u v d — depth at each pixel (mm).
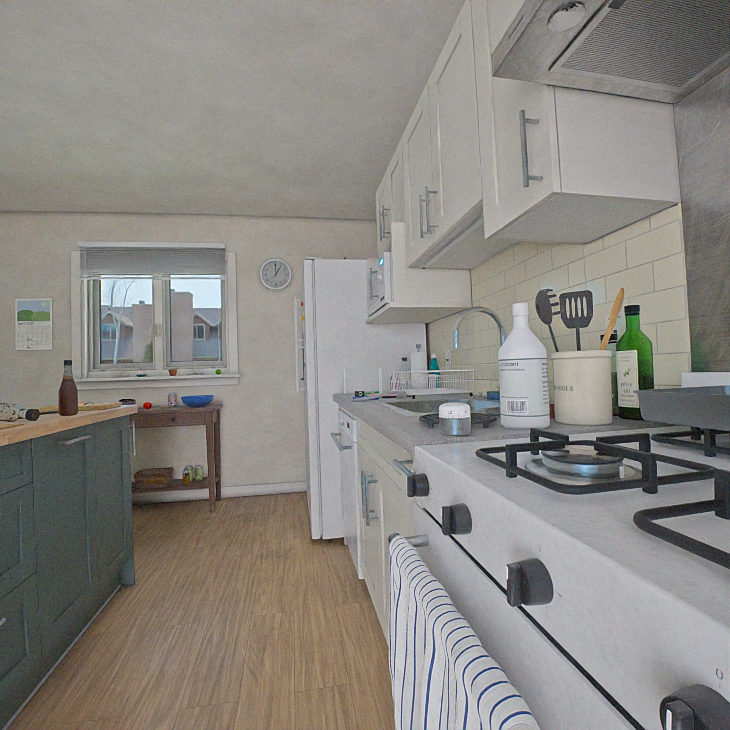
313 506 2319
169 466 3219
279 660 1376
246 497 3280
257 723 1115
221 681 1280
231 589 1857
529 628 352
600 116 814
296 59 1685
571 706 296
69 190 2766
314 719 1126
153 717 1135
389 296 1908
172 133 2173
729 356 756
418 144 1624
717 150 760
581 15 617
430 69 1768
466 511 484
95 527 1563
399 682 542
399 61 1716
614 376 949
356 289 2403
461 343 2006
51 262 3100
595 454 478
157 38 1535
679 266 850
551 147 791
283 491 3367
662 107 845
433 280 1842
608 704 262
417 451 693
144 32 1503
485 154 1057
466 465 552
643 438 517
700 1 582
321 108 2019
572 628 304
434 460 609
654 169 835
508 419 819
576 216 922
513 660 380
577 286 1171
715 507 321
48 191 2761
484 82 1045
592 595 282
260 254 3401
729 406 498
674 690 216
